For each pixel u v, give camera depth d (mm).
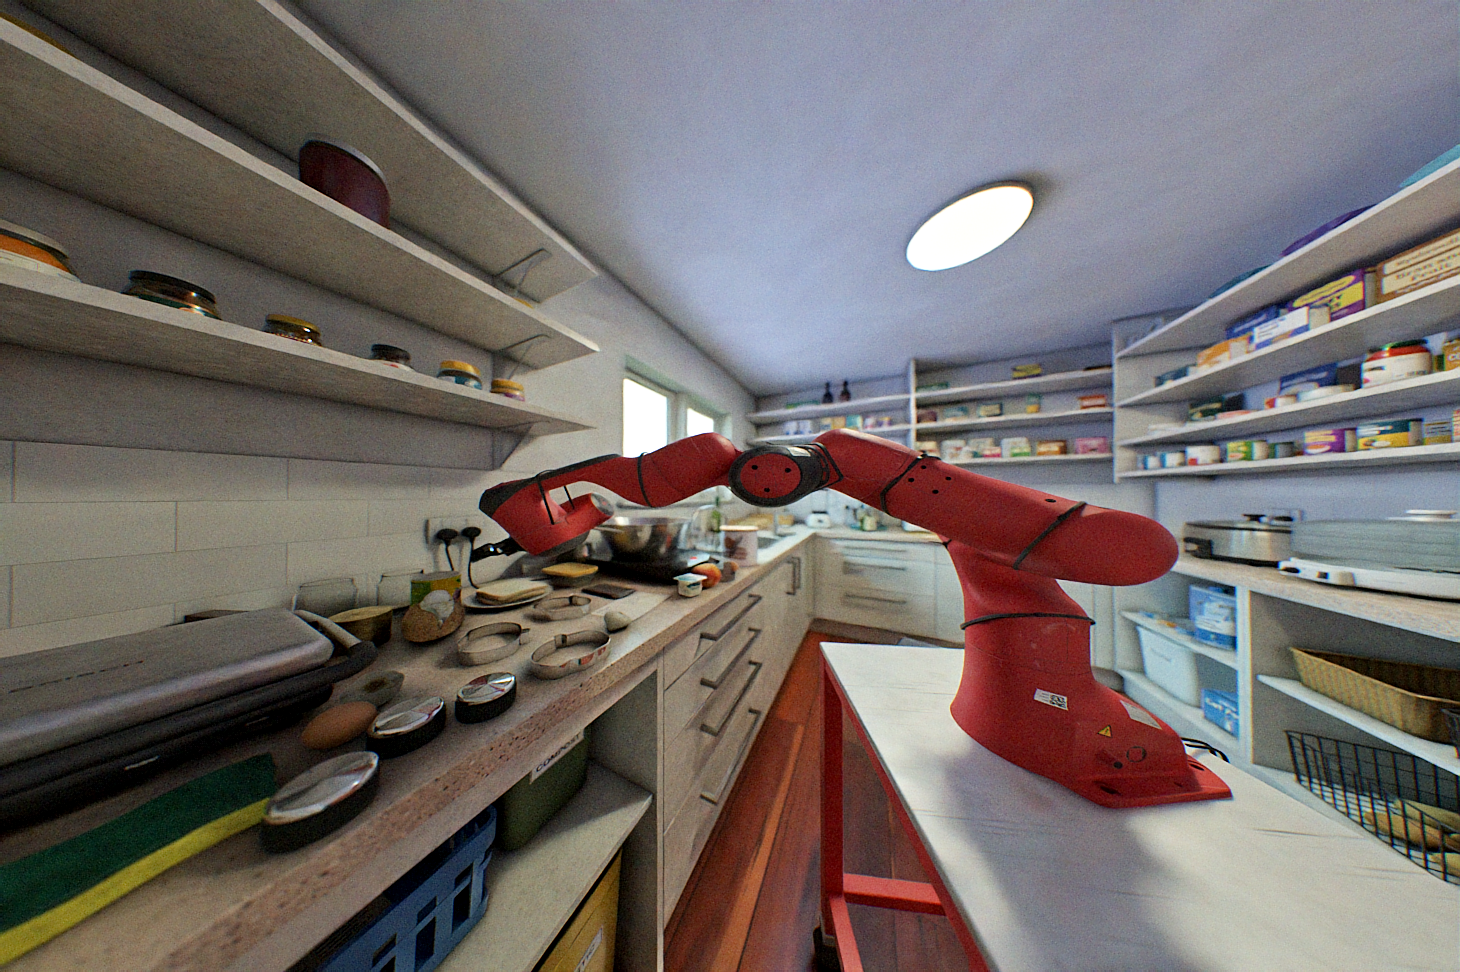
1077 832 276
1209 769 332
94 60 418
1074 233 1061
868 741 398
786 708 1326
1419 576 690
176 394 467
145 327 338
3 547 370
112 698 239
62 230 401
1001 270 1236
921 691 475
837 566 1971
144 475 442
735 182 887
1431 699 650
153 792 245
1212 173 863
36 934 161
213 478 488
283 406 552
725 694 812
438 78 665
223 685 276
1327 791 820
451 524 757
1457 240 781
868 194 923
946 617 1709
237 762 250
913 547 1783
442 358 757
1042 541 305
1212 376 1179
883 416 2364
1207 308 1162
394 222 682
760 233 1060
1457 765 600
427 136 525
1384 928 215
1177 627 1172
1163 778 321
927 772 336
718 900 698
